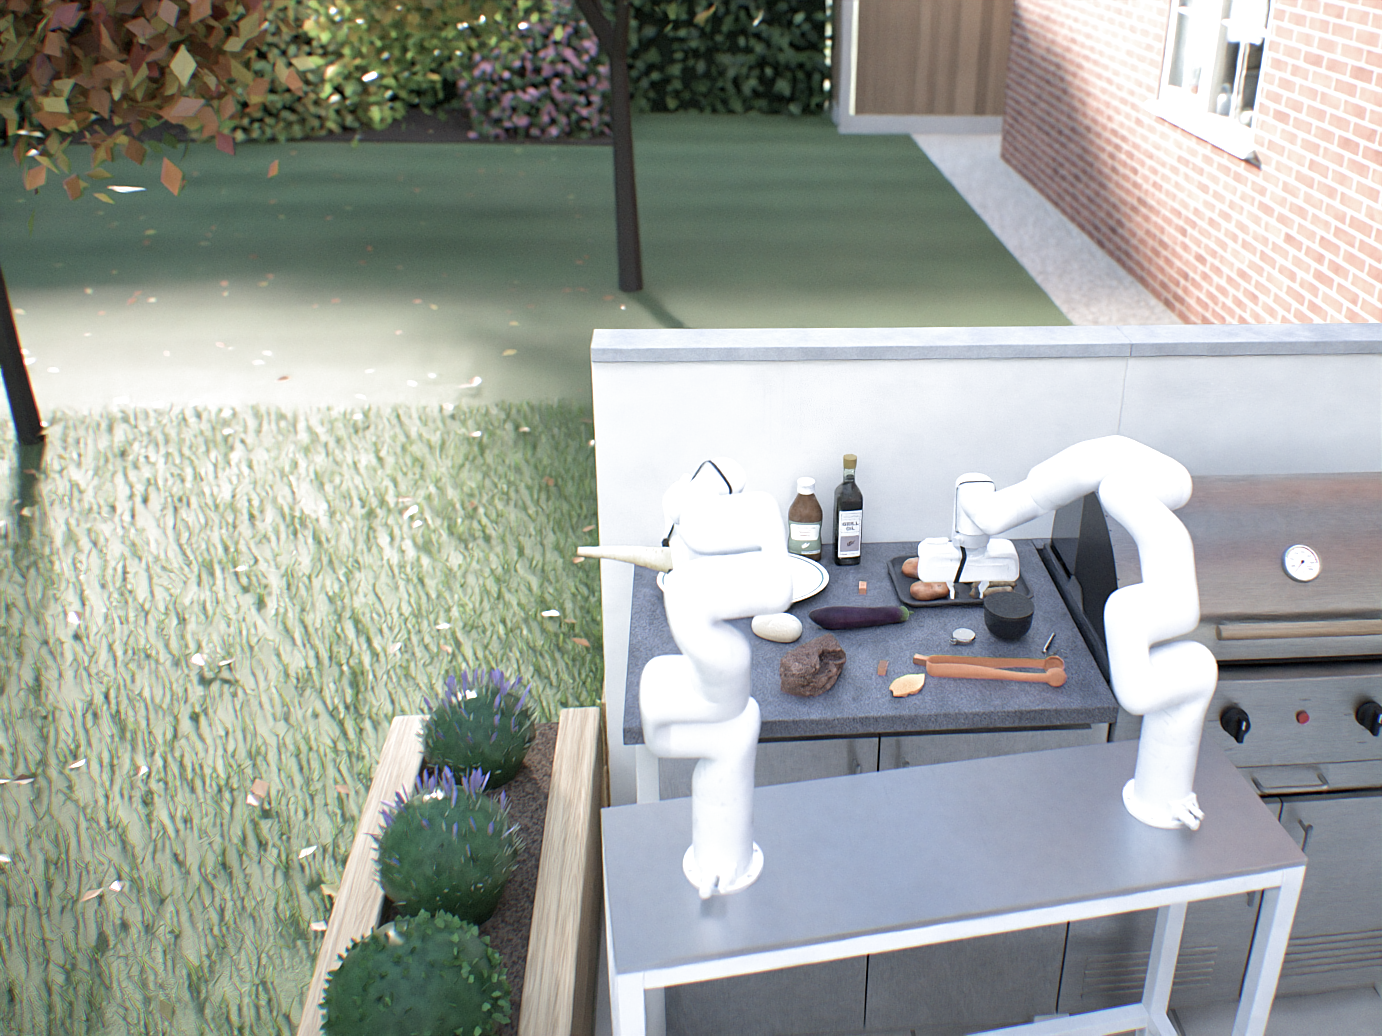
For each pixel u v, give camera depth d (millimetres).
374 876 2635
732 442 2840
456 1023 2136
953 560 2509
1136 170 8119
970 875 2024
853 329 2869
